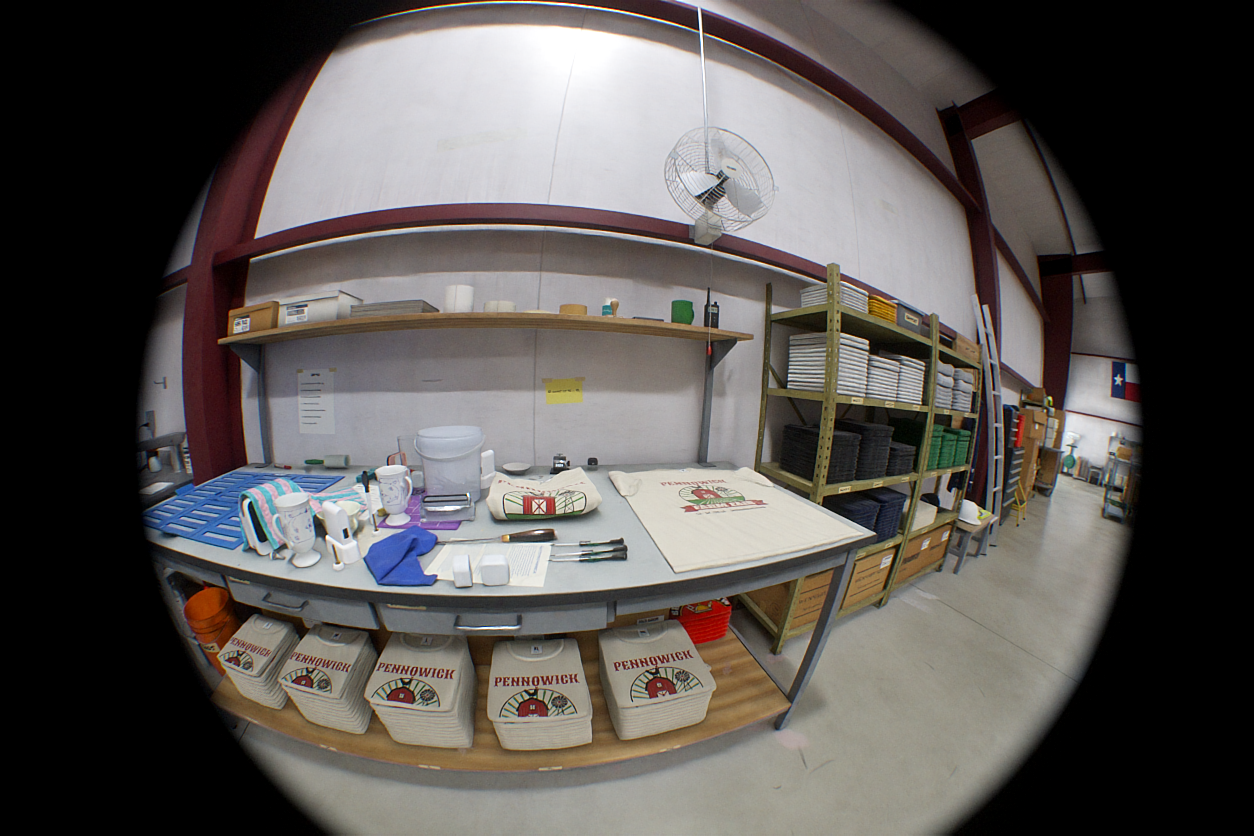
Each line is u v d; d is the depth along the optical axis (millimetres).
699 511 930
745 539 758
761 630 1576
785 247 1504
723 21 946
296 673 514
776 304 1544
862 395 1274
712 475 1304
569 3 854
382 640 899
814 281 1588
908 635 1328
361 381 1088
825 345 1230
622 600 613
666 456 1520
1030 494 3084
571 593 539
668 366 1447
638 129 1190
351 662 660
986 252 2006
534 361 1289
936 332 1347
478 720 778
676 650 975
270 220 750
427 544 608
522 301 1230
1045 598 1137
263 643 549
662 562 659
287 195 753
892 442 1569
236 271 720
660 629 1082
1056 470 3019
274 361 921
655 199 1287
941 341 2065
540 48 937
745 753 856
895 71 1533
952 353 1438
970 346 1914
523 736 693
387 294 1058
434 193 1021
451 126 955
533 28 880
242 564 349
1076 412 4177
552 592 534
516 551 658
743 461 1643
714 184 975
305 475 889
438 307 1137
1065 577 1222
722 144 959
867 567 1508
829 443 1200
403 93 813
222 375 767
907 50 1188
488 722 780
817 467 1234
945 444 1586
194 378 574
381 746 554
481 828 494
